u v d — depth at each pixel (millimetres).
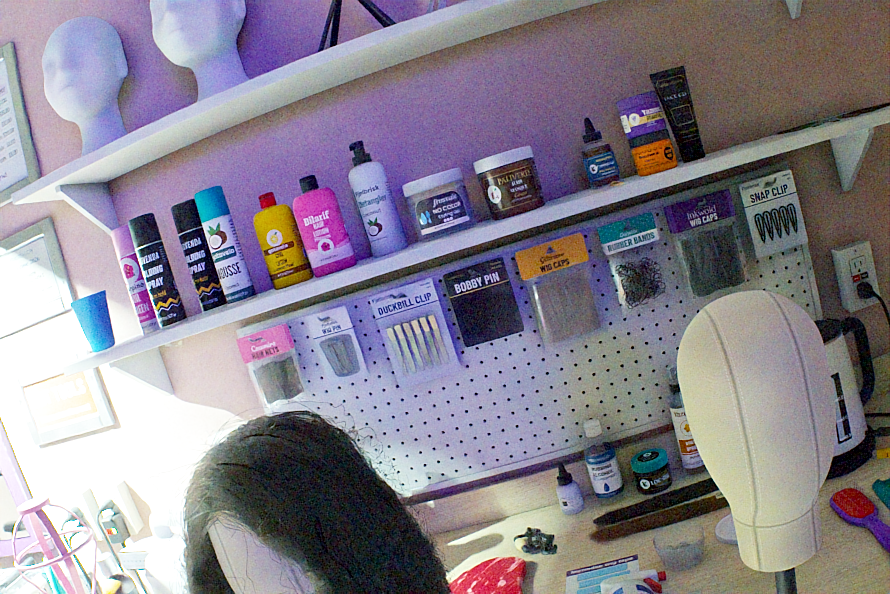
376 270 1083
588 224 1213
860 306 1176
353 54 1049
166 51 1086
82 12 1266
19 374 1388
